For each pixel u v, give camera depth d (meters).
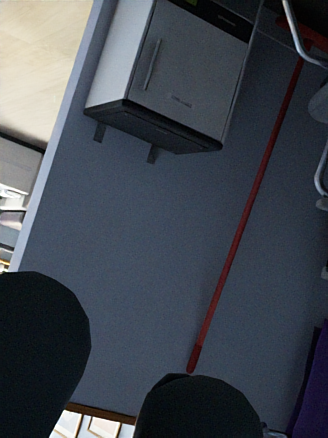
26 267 2.361
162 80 2.269
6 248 6.979
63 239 2.419
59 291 0.131
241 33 2.405
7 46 4.072
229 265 2.645
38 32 3.724
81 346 0.130
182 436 0.125
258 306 2.797
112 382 2.512
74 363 0.128
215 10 2.356
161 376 2.602
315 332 2.873
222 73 2.373
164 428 0.126
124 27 2.362
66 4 3.283
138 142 2.544
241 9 2.399
